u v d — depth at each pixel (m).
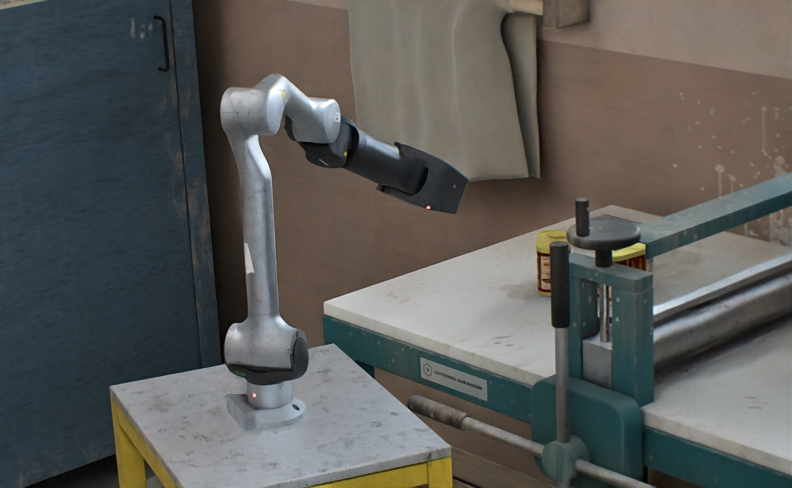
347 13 4.142
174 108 4.400
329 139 2.859
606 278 2.627
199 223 4.512
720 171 3.418
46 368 4.321
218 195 4.709
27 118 4.155
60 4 4.149
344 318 3.136
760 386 2.691
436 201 2.994
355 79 4.012
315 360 3.005
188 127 4.434
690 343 2.765
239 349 2.756
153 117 4.367
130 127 4.333
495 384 2.868
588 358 2.698
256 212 2.693
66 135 4.228
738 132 3.366
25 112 4.148
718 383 2.713
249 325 2.750
